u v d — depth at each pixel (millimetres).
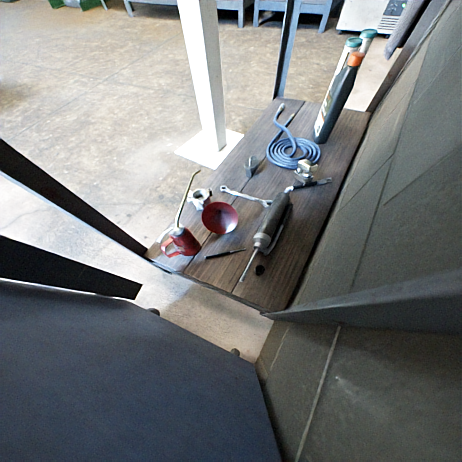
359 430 115
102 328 216
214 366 264
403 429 93
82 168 922
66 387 107
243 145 696
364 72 1196
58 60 1490
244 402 193
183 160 914
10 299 183
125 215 783
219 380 221
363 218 290
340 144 674
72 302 259
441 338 97
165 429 109
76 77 1348
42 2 2232
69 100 1212
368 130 707
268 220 475
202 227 546
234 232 534
